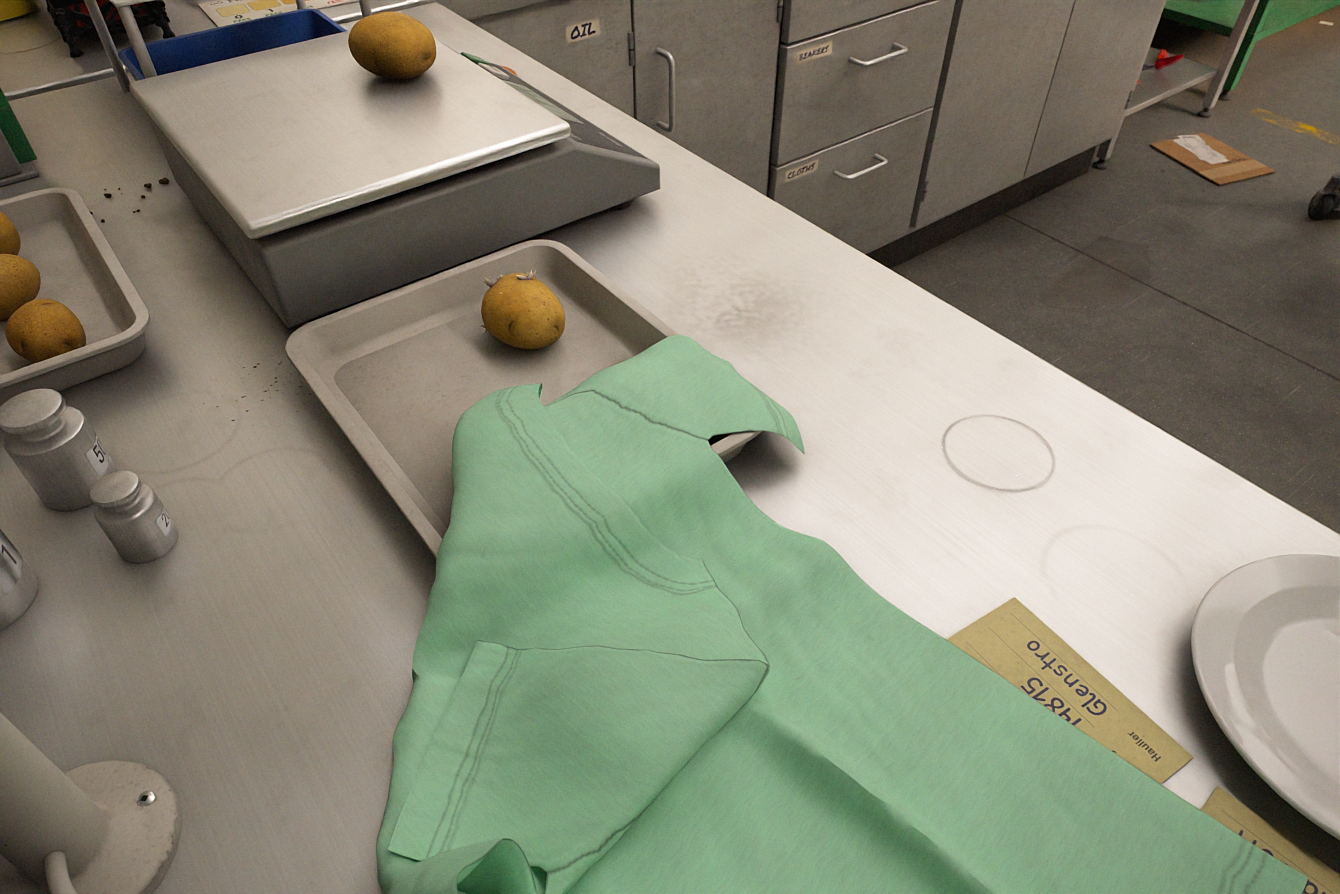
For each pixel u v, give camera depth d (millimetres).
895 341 627
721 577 477
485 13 1197
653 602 461
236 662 444
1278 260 2335
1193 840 377
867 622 457
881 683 431
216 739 415
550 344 608
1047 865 370
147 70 761
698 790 388
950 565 486
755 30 1528
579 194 706
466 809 384
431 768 393
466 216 654
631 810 372
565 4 1288
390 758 408
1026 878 366
